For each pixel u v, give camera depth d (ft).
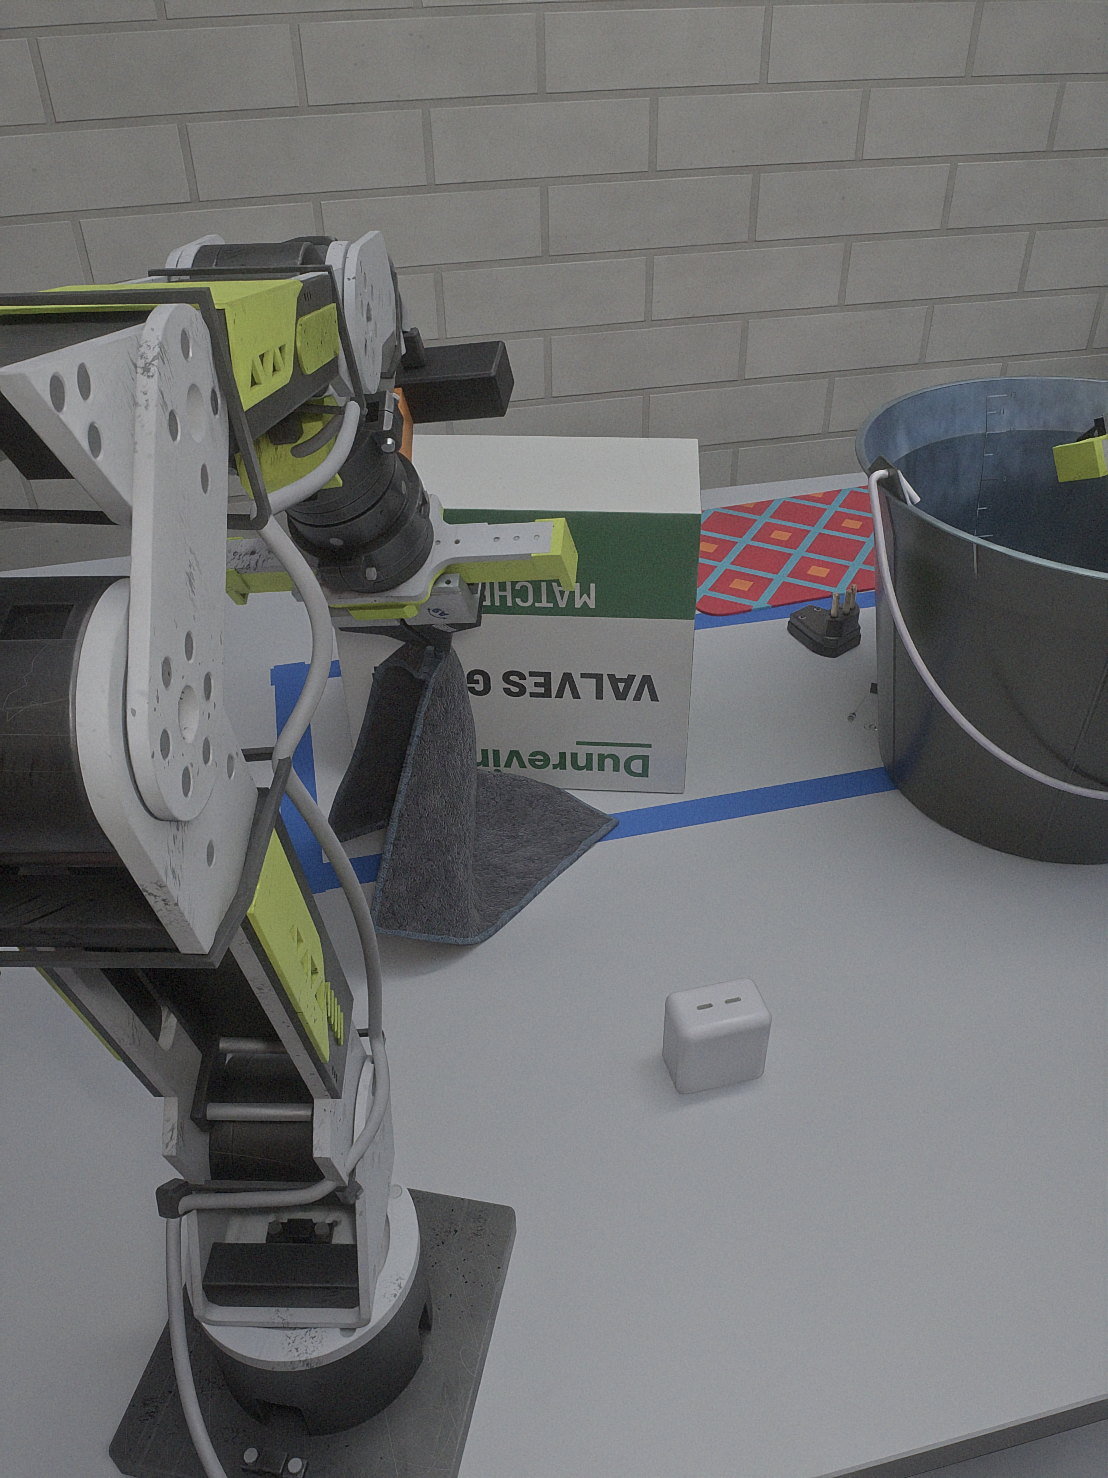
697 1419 1.554
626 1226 1.790
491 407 1.808
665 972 2.219
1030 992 2.158
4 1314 1.685
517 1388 1.592
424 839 2.163
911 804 2.615
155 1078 1.207
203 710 0.787
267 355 0.942
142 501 0.695
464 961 2.251
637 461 2.443
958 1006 2.135
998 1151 1.883
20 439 0.620
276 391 0.985
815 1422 1.547
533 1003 2.162
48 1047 2.093
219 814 0.871
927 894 2.378
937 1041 2.070
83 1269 1.743
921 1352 1.620
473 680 2.516
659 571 2.315
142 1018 1.195
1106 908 2.333
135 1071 1.191
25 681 0.667
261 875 0.927
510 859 2.469
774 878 2.426
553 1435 1.541
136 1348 1.644
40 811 0.688
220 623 0.825
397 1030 2.115
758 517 3.824
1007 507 2.806
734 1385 1.590
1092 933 2.277
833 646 3.106
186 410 0.791
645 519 2.248
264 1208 1.514
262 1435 1.499
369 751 2.350
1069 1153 1.876
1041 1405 1.555
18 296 0.785
